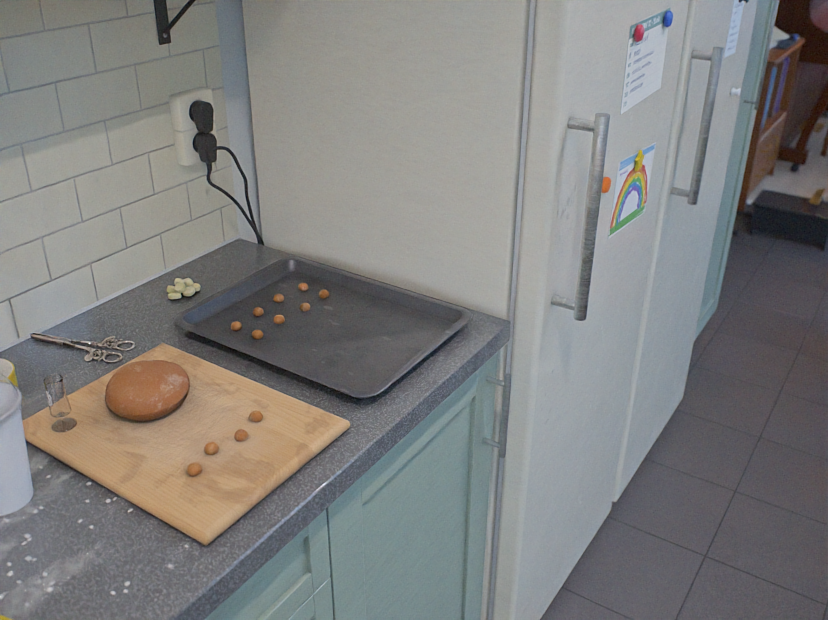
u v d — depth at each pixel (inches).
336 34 52.45
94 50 48.96
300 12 53.34
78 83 48.65
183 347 49.42
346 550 43.70
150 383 41.74
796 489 91.39
